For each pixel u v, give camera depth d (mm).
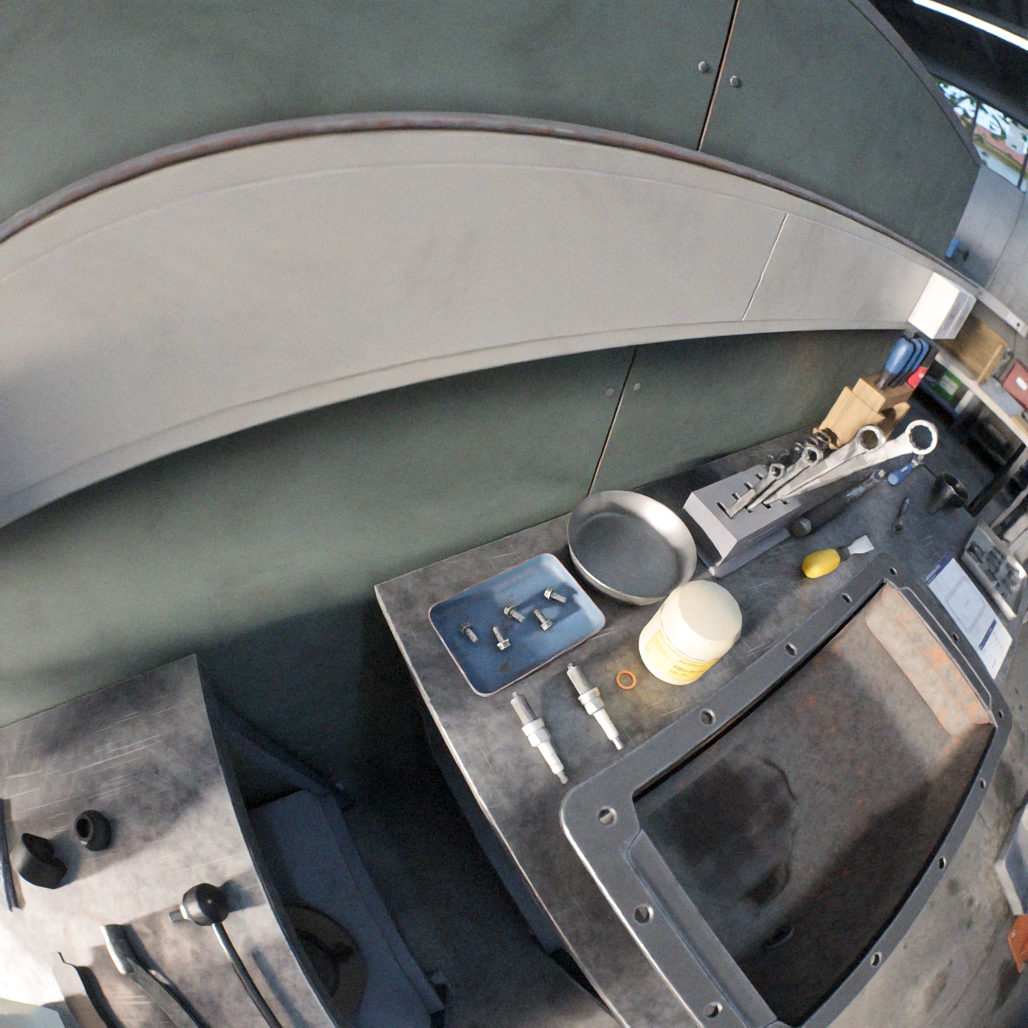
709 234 223
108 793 282
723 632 377
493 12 145
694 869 323
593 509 546
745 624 492
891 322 449
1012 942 625
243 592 388
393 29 136
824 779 373
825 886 294
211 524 316
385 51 145
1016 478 2444
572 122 222
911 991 660
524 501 522
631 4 157
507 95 193
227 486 301
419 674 411
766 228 238
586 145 155
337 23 120
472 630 438
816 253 279
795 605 518
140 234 100
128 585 303
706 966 185
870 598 407
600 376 426
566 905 303
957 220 521
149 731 328
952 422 3086
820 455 423
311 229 134
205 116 128
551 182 163
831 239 273
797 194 223
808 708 401
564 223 182
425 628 441
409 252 160
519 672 421
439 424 371
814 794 369
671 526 539
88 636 308
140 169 83
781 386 642
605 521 555
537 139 145
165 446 162
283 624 455
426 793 1044
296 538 378
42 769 268
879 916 203
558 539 532
